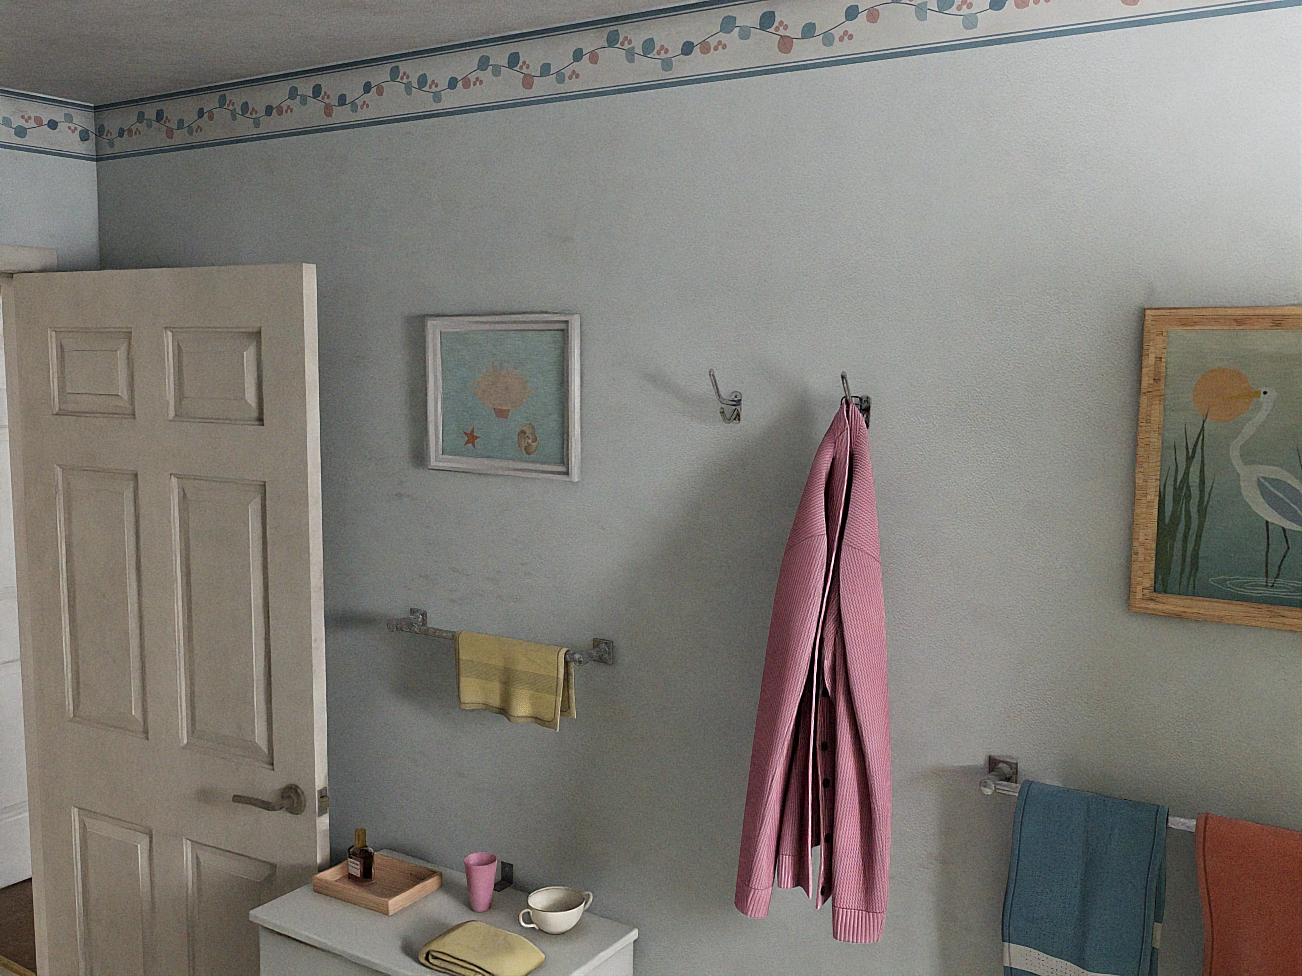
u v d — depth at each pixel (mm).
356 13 2095
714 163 2004
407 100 2356
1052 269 1725
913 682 1897
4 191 2735
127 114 2831
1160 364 1640
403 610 2490
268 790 2511
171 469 2560
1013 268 1755
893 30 1818
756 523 2023
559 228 2187
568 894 2245
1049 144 1712
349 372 2512
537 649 2198
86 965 2884
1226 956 1590
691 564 2100
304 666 2427
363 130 2428
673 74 2030
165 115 2757
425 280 2374
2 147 2724
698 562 2092
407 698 2507
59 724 2830
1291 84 1544
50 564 2789
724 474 2048
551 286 2209
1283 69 1547
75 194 2876
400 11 2080
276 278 2362
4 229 2741
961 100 1773
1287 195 1558
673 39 2024
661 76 2043
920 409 1850
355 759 2610
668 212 2061
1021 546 1785
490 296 2289
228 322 2437
